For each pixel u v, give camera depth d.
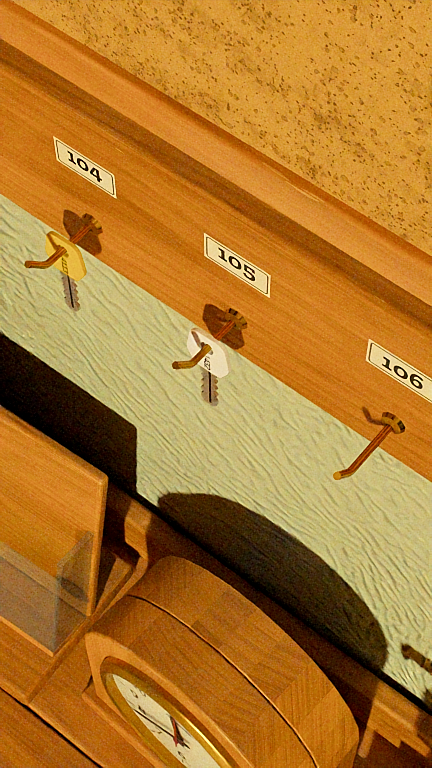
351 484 0.724
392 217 0.516
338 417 0.635
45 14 0.573
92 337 0.809
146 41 0.540
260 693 0.750
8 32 0.592
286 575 0.870
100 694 0.891
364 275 0.559
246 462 0.791
